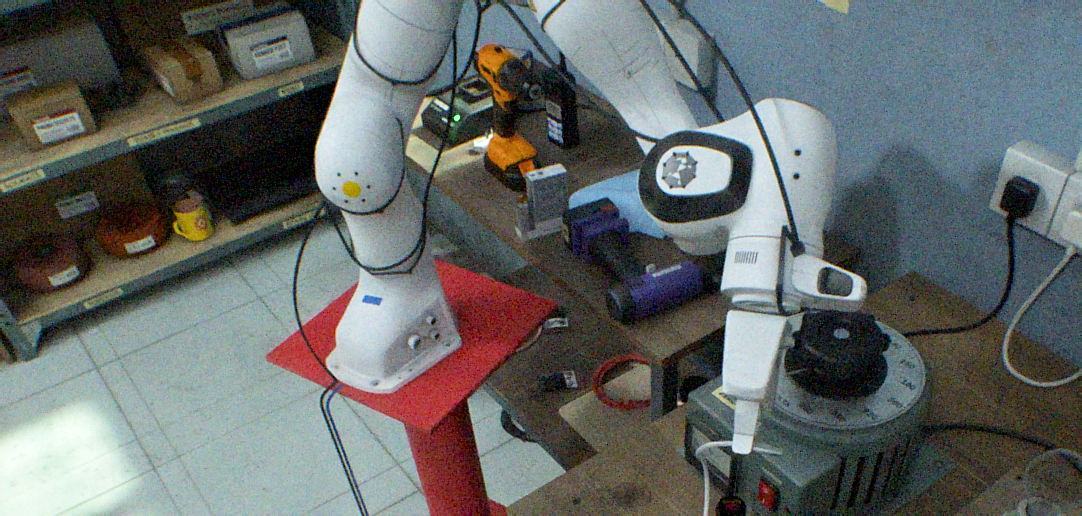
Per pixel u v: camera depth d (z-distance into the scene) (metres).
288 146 3.117
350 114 1.165
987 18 1.131
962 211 1.299
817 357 0.982
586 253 1.463
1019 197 1.143
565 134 1.707
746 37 1.476
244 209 2.864
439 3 1.061
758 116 0.794
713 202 0.820
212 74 2.555
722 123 0.844
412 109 1.225
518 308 1.507
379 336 1.359
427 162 1.722
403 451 2.352
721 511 0.816
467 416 1.619
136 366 2.621
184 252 2.772
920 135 1.295
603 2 0.872
